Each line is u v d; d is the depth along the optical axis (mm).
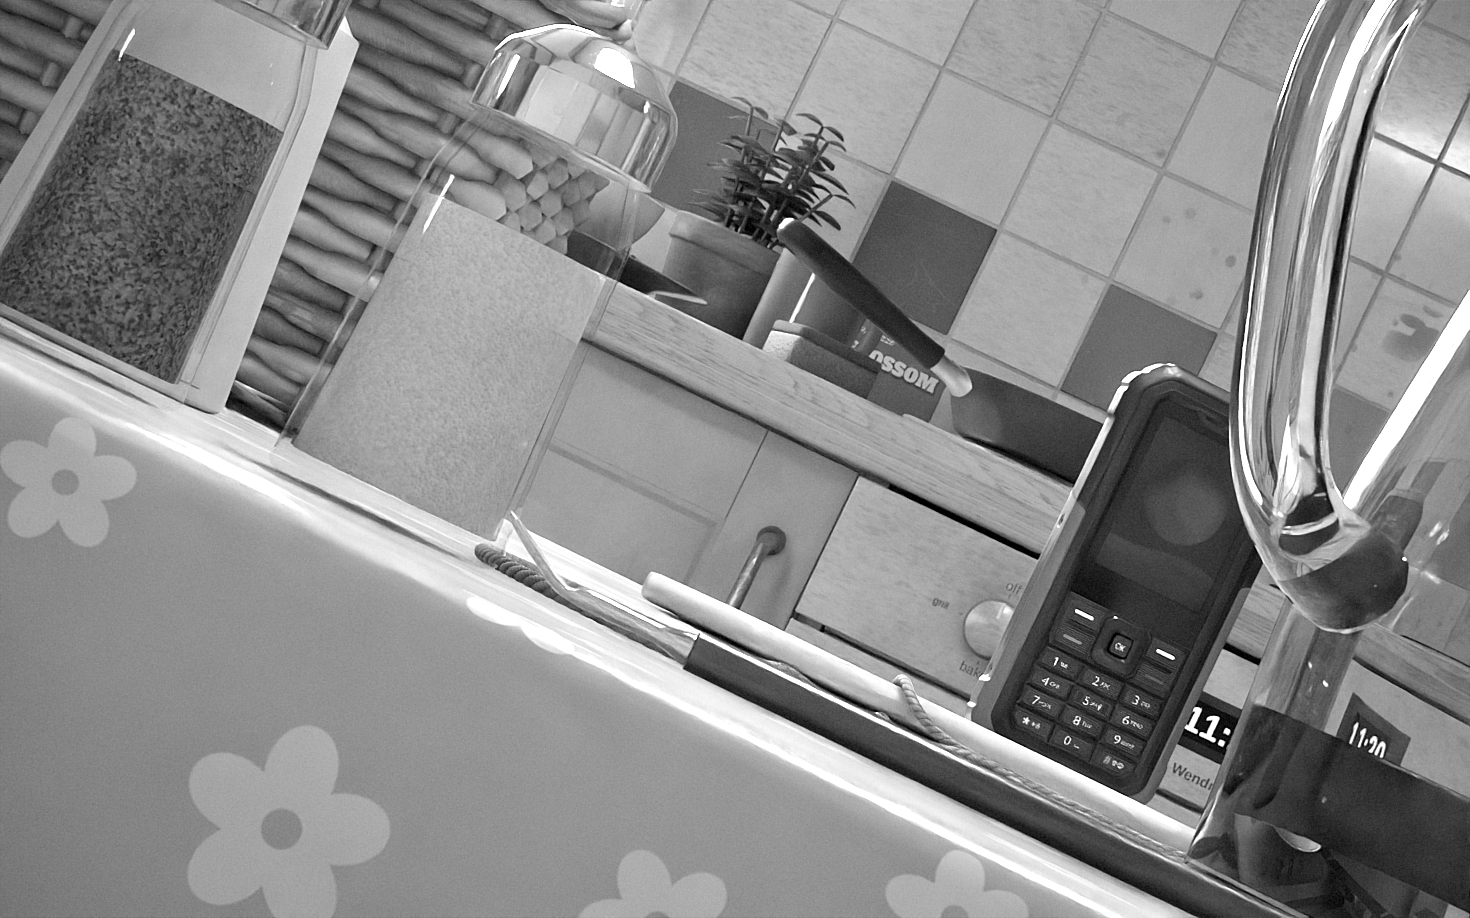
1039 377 3517
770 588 2950
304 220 1017
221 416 903
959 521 3132
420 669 557
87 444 566
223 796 556
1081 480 1295
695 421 2965
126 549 562
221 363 857
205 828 555
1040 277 3524
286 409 1034
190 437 658
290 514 564
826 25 3558
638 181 700
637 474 2966
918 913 548
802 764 555
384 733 556
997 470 2901
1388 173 3502
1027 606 1289
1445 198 3495
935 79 3546
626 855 552
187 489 564
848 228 3543
